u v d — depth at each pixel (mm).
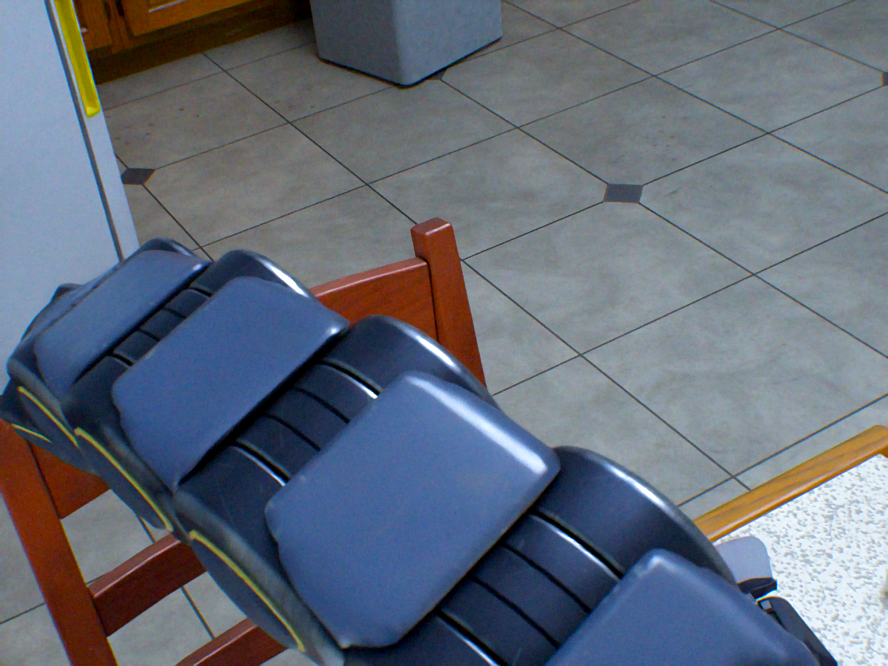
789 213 2627
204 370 292
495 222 2716
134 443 291
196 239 2786
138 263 357
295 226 2787
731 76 3150
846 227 2564
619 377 2258
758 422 2126
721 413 2153
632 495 246
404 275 1023
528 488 250
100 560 2024
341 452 261
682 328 2353
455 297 1048
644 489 247
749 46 3275
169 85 3447
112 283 355
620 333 2360
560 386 2254
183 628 1892
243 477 264
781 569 870
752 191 2710
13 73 1976
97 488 964
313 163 3010
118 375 305
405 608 240
